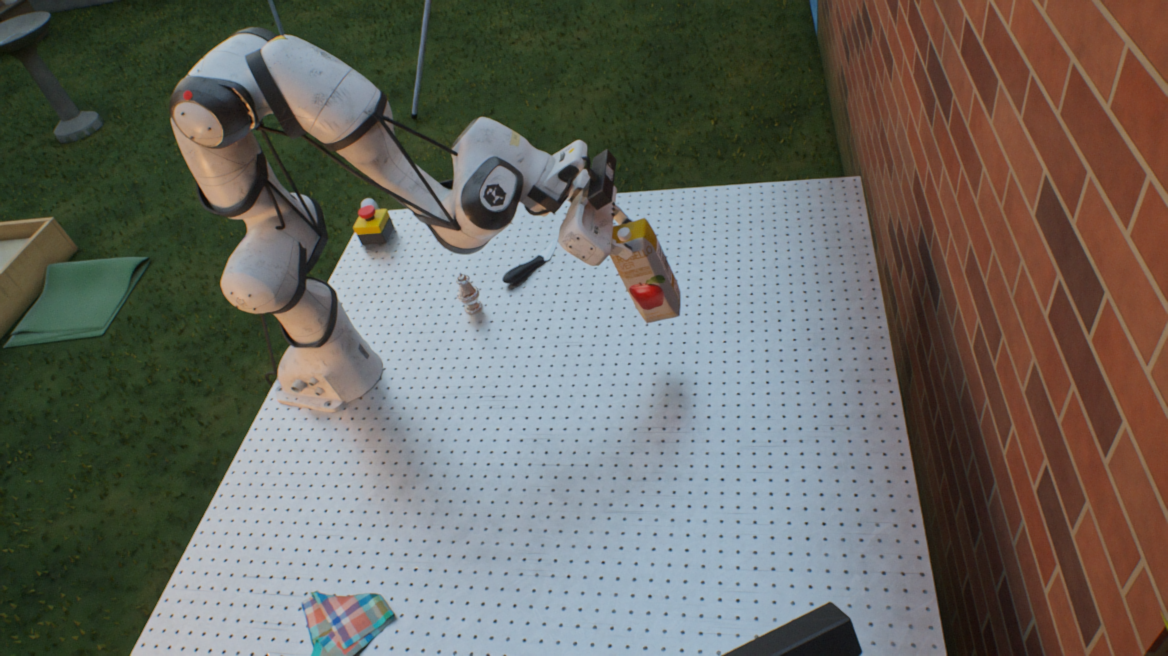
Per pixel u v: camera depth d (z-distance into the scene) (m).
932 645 1.024
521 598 1.182
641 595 1.149
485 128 1.175
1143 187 0.733
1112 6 0.774
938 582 1.723
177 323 3.272
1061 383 0.960
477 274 1.758
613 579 1.175
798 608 1.090
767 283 1.559
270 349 1.580
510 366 1.534
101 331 3.329
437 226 1.224
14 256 3.533
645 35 4.327
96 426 2.912
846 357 1.388
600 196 1.180
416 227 1.937
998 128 1.153
